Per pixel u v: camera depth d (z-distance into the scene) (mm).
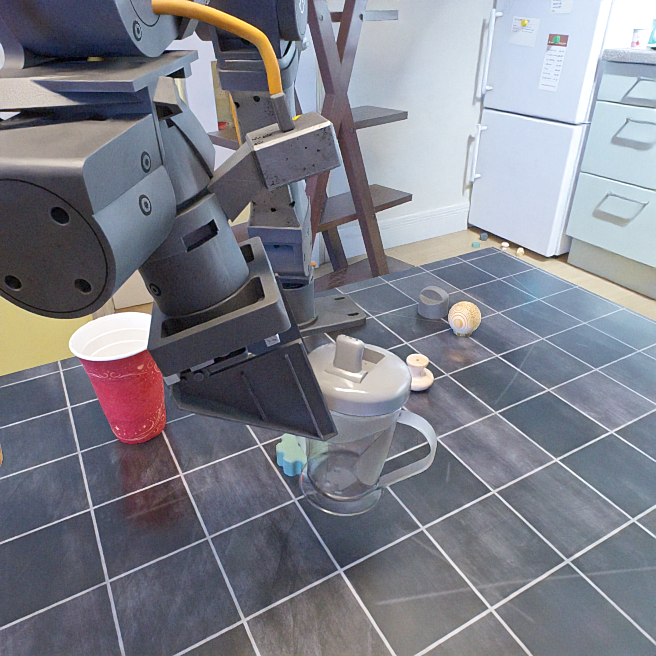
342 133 1683
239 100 482
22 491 469
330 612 372
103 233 188
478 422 538
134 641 357
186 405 289
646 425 531
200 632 361
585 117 2253
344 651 350
